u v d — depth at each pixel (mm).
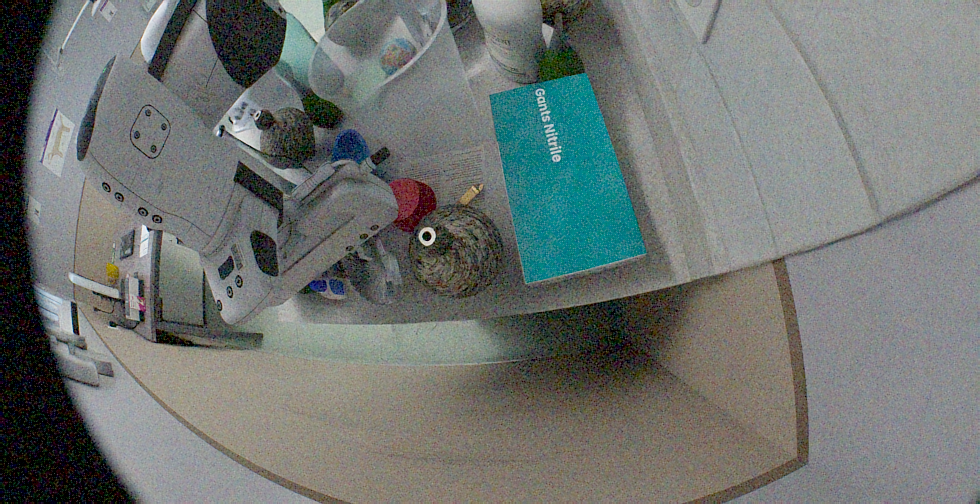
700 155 313
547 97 379
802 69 145
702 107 287
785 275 195
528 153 354
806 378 161
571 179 341
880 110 96
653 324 659
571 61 390
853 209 123
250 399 351
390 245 389
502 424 402
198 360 501
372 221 265
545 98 379
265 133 346
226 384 387
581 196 333
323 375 732
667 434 283
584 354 971
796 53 146
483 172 417
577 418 398
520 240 321
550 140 358
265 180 178
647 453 249
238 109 506
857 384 110
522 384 665
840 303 136
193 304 1093
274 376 597
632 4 409
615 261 308
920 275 79
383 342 1156
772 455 168
